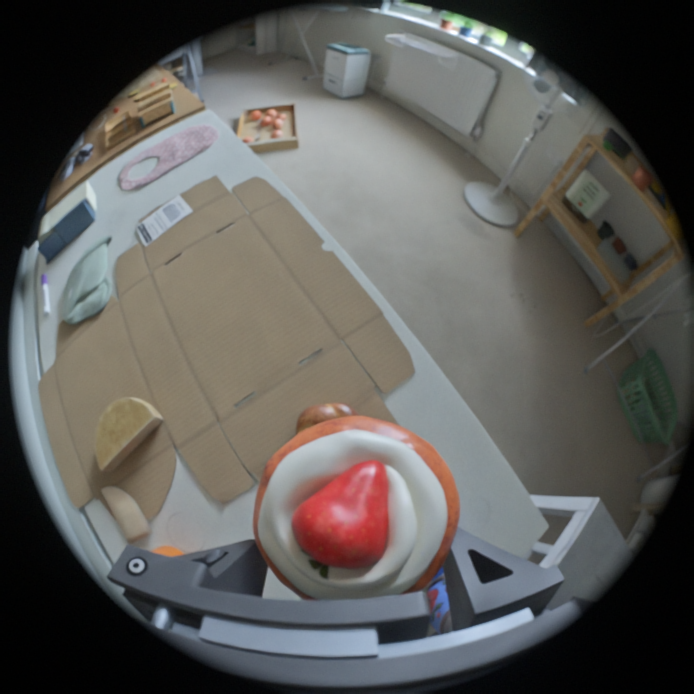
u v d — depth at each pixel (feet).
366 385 1.403
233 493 1.176
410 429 1.368
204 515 1.128
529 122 4.199
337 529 0.224
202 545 1.074
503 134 4.930
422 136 5.981
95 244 1.445
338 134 5.639
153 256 1.504
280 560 0.259
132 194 1.674
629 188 3.229
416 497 0.272
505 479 1.328
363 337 1.477
